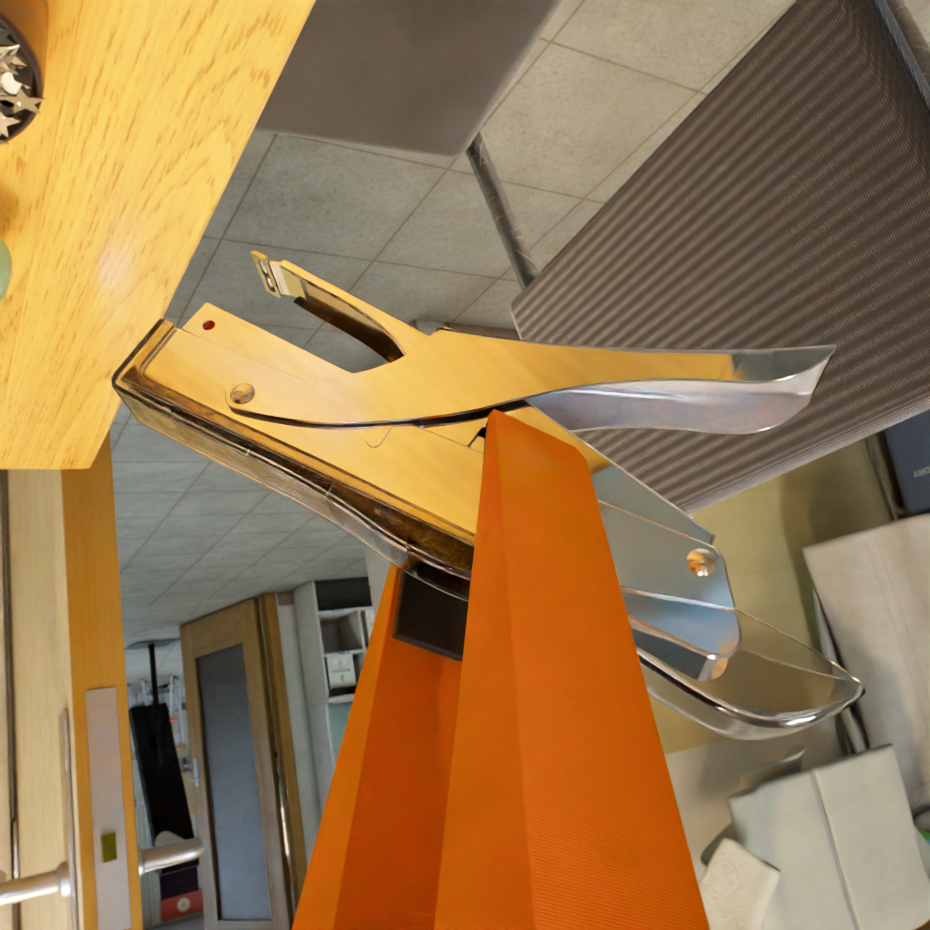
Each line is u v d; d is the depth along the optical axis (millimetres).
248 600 5533
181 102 319
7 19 238
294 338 2151
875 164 467
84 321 455
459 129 794
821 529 2755
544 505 146
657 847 102
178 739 9204
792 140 508
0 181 342
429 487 164
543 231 1877
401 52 691
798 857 1828
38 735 1000
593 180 1725
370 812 143
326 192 1605
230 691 5595
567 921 88
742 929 1645
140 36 287
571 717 111
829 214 496
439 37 683
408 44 684
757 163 531
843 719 2430
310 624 5305
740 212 549
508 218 816
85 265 407
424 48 691
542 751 104
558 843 95
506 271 2019
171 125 329
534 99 1463
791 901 1780
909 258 461
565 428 170
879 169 466
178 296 1862
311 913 140
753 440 576
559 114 1512
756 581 2514
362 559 4982
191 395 179
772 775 1944
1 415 547
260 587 5239
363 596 5485
